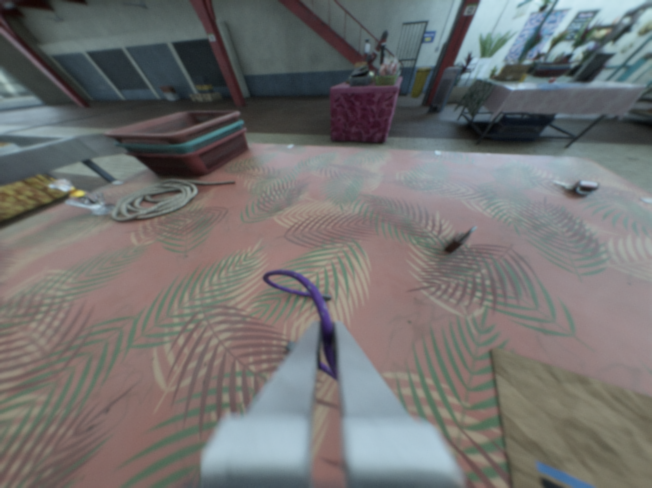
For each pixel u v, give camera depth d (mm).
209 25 5097
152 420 179
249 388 193
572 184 454
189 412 182
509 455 153
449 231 352
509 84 2588
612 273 272
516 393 180
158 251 348
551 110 2347
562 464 148
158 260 331
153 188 507
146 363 214
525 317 233
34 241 385
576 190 417
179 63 8323
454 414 173
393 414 57
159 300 273
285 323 240
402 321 236
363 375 74
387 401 62
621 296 247
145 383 200
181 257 334
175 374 205
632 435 158
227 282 290
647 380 184
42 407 189
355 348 93
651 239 316
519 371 192
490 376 192
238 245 350
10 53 8785
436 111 4678
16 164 906
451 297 256
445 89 4228
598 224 348
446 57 4510
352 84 2583
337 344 97
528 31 5521
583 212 376
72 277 311
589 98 2180
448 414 173
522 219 368
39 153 959
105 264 330
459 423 168
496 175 505
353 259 313
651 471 144
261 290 277
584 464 148
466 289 264
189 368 209
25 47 7042
